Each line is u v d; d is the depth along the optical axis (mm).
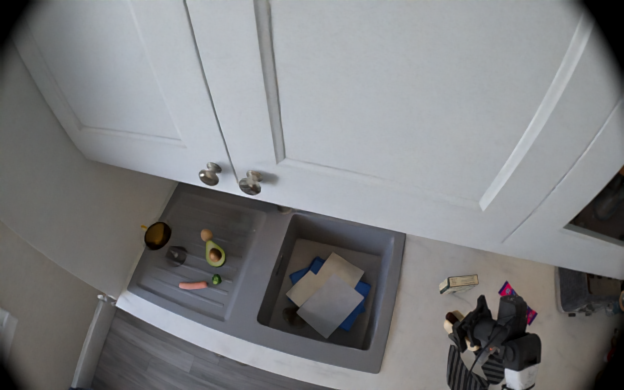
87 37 341
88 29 326
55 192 609
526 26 197
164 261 1016
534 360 427
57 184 612
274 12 277
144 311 919
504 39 220
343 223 1077
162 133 517
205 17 288
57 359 1195
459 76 278
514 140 316
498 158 350
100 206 802
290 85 361
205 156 527
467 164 380
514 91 263
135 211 986
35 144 509
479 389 727
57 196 619
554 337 787
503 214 425
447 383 765
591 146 253
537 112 268
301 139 440
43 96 488
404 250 1022
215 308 929
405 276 973
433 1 219
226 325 894
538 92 248
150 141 537
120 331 1702
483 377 761
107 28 324
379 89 329
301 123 412
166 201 1155
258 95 376
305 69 334
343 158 449
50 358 1136
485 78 267
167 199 1160
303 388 1548
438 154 384
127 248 970
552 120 258
